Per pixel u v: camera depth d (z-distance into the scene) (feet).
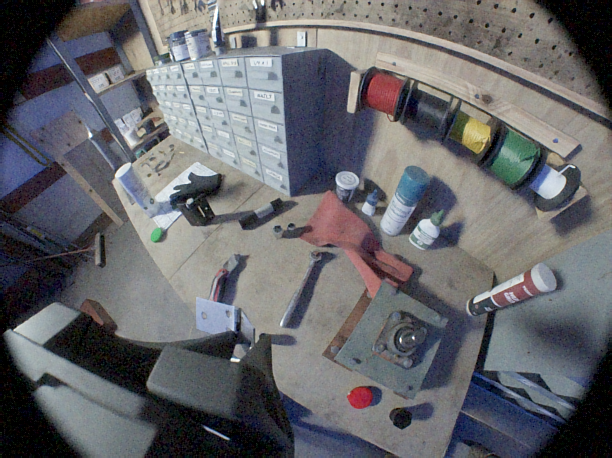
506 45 0.482
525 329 0.917
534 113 0.612
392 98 0.820
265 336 0.393
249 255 1.621
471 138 0.709
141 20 1.591
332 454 2.317
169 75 1.717
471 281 1.459
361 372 0.971
